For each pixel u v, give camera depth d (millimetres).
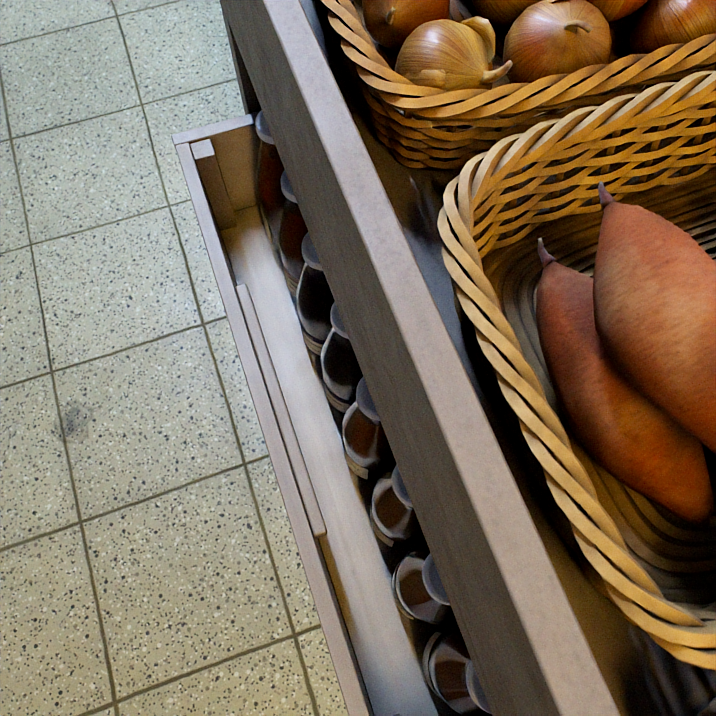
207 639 1042
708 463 345
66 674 1024
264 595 1067
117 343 1244
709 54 361
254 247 1004
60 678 1022
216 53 1532
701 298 253
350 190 335
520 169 352
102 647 1039
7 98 1483
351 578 816
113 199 1373
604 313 278
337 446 882
